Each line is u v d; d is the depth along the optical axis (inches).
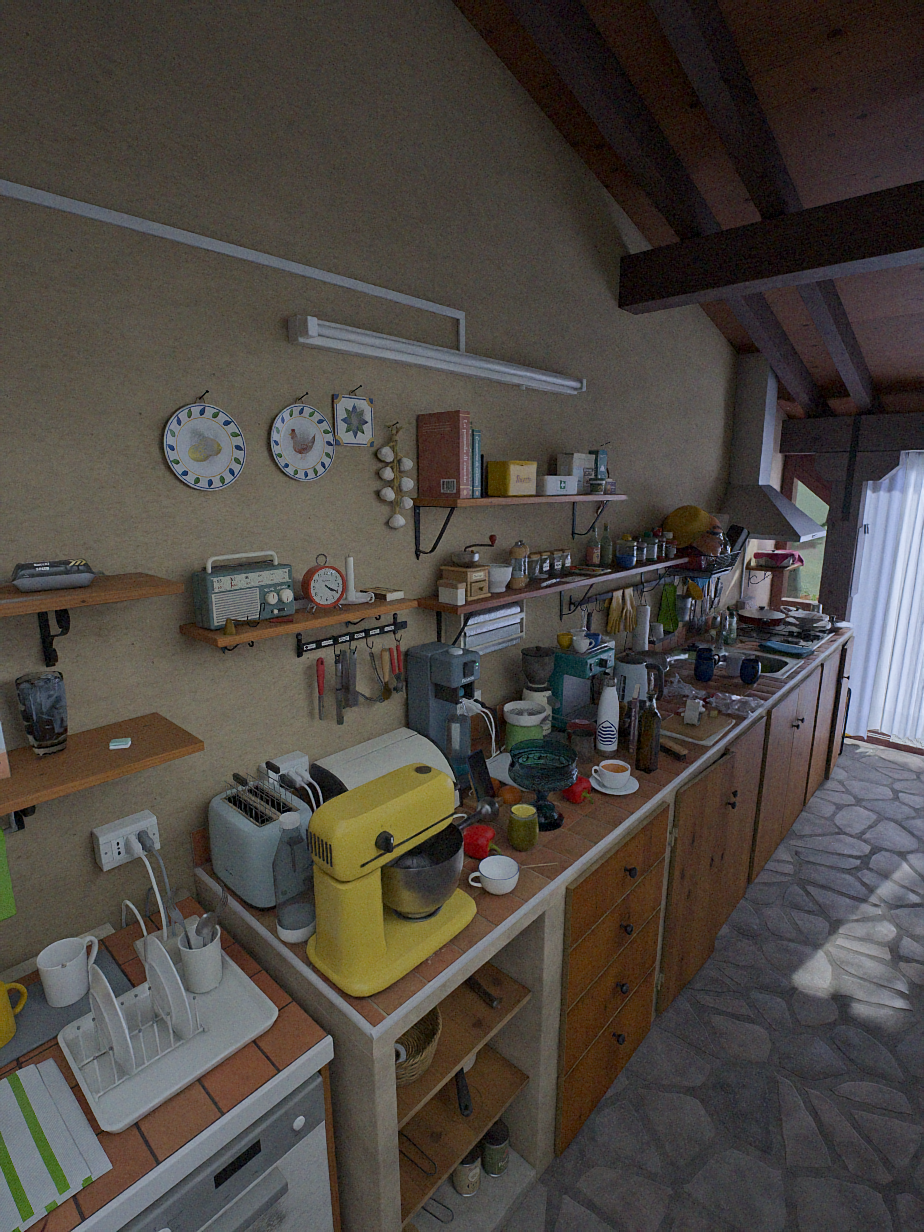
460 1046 53.01
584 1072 66.37
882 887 110.36
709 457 138.15
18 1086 37.83
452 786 49.37
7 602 38.23
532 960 58.36
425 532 75.57
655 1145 67.15
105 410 47.73
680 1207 61.09
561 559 99.04
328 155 58.58
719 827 87.27
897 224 74.64
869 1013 83.77
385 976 44.03
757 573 176.43
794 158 81.23
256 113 52.89
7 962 47.96
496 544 86.16
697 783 78.93
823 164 81.38
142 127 46.59
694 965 89.13
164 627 53.65
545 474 92.37
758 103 73.03
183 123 48.69
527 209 80.88
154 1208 33.95
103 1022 38.42
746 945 96.82
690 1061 77.14
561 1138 64.52
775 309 120.20
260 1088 38.56
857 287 108.14
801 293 103.74
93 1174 33.19
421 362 68.75
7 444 43.39
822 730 138.52
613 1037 71.14
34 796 39.57
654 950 77.02
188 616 55.10
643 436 113.64
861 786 147.58
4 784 40.79
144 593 43.71
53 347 44.58
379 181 63.27
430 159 67.73
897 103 70.11
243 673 59.99
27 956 49.01
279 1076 39.38
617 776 71.90
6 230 41.47
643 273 97.12
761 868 113.86
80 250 44.87
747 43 66.02
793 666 122.23
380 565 70.97
